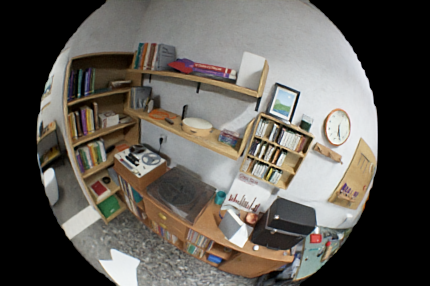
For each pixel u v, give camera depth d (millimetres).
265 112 840
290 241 629
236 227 715
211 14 737
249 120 906
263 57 725
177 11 820
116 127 1115
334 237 525
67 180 1383
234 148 811
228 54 816
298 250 1006
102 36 716
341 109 537
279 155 859
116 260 788
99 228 1083
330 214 744
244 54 679
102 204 1232
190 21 822
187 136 831
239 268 861
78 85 627
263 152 921
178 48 952
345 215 623
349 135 565
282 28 579
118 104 1325
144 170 1037
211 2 684
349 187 588
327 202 754
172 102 1138
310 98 670
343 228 602
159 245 1254
